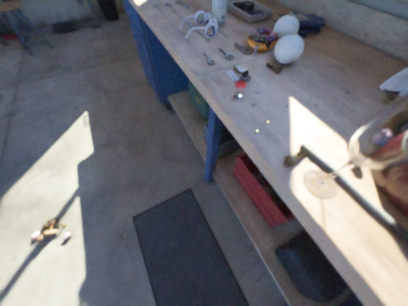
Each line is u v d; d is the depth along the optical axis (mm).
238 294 894
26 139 1484
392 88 440
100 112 1679
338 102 435
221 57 562
